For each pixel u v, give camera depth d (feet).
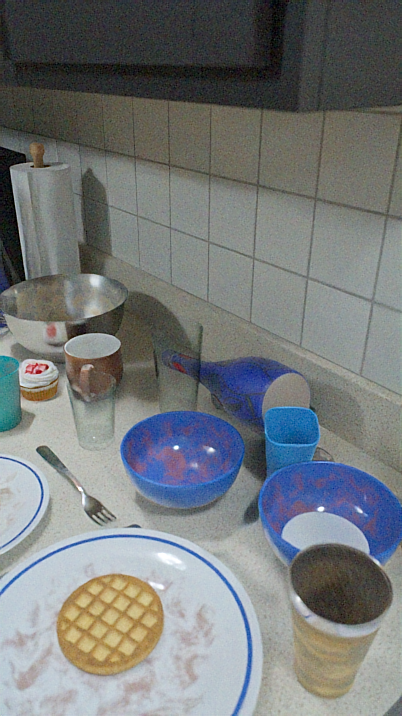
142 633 1.674
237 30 1.134
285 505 2.126
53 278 3.577
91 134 3.764
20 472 2.338
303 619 1.425
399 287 2.229
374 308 2.354
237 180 2.787
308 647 1.471
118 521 2.171
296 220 2.553
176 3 1.251
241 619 1.697
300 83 1.131
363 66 1.224
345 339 2.528
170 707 1.513
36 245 3.696
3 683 1.547
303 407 2.252
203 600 1.777
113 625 1.680
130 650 1.626
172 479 2.350
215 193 2.941
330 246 2.443
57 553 1.917
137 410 2.857
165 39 1.315
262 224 2.733
